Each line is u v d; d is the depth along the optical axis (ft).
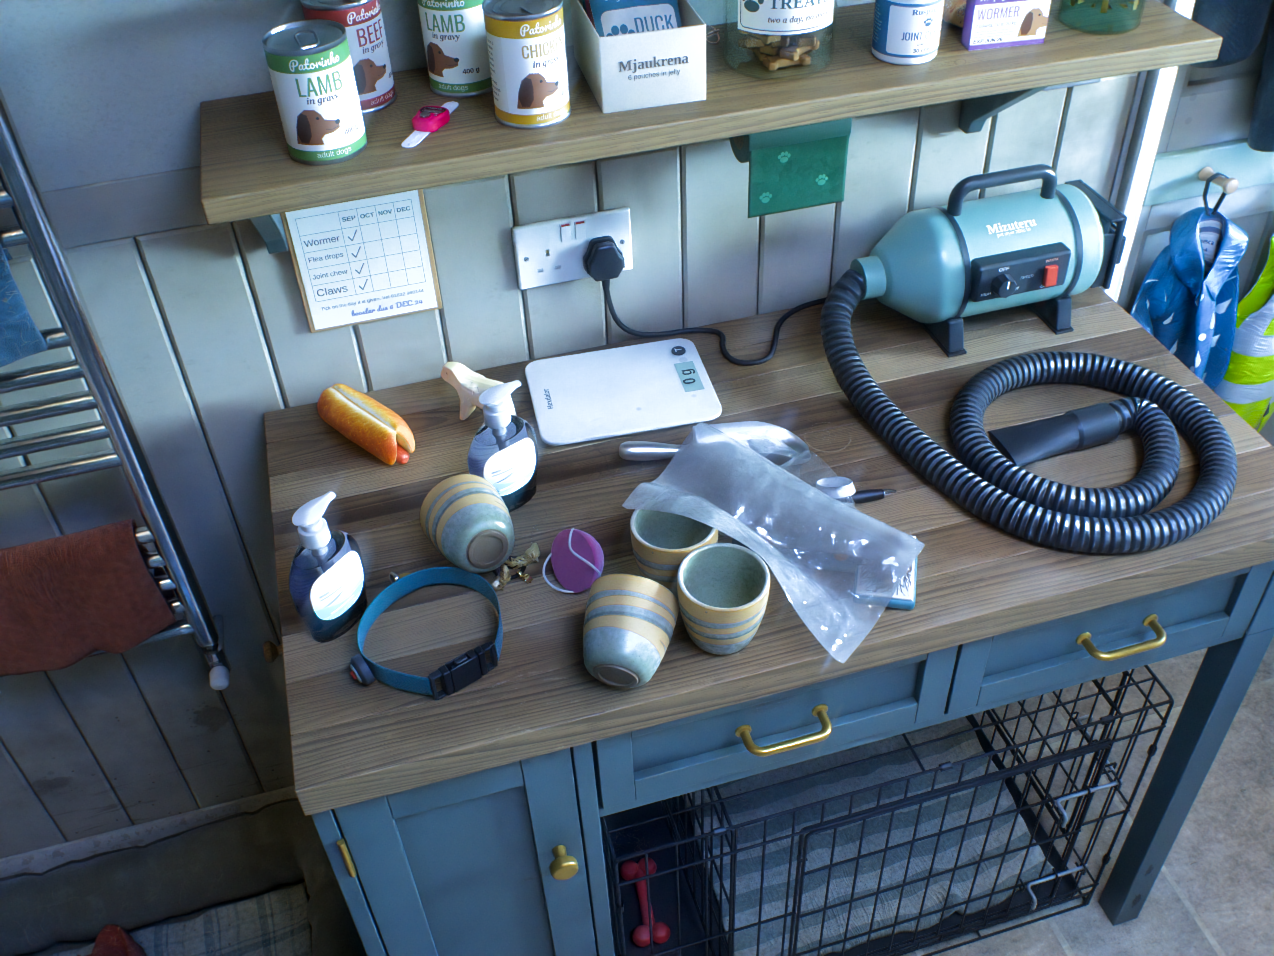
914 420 4.633
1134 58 4.050
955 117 4.889
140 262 4.294
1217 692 4.853
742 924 6.130
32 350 3.998
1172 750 5.256
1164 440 4.290
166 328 4.514
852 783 6.759
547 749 3.659
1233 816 6.563
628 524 4.248
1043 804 5.269
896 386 4.801
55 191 4.041
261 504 5.129
